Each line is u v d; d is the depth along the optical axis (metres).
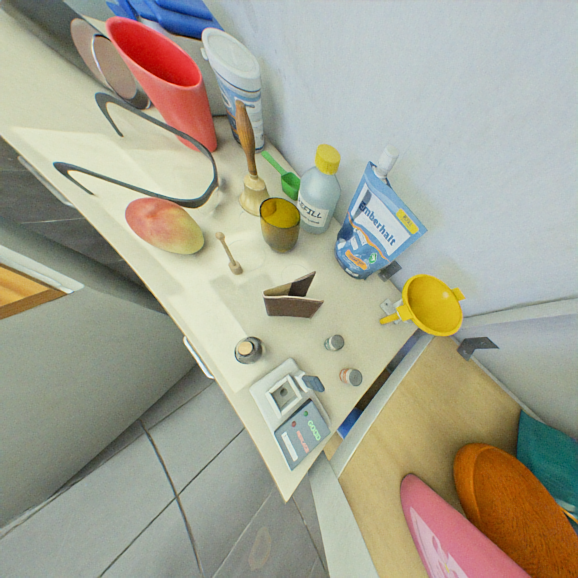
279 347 0.310
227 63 0.361
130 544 0.751
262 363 0.293
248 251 0.364
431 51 0.239
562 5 0.190
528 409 0.372
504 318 0.285
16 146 0.327
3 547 0.720
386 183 0.268
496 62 0.214
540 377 0.341
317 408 0.278
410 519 0.239
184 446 0.841
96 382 0.509
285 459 0.247
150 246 0.317
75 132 0.359
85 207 0.316
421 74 0.250
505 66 0.212
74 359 0.421
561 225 0.232
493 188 0.248
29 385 0.400
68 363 0.418
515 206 0.244
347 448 0.273
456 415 0.324
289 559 0.825
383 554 0.236
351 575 0.167
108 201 0.328
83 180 0.331
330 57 0.318
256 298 0.331
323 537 0.203
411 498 0.240
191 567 0.764
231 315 0.308
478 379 0.366
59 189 0.318
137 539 0.756
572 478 0.288
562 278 0.254
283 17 0.351
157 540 0.763
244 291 0.330
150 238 0.271
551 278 0.259
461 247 0.305
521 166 0.228
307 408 0.256
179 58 0.375
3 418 0.417
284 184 0.427
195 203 0.327
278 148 0.520
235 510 0.821
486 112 0.228
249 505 0.834
